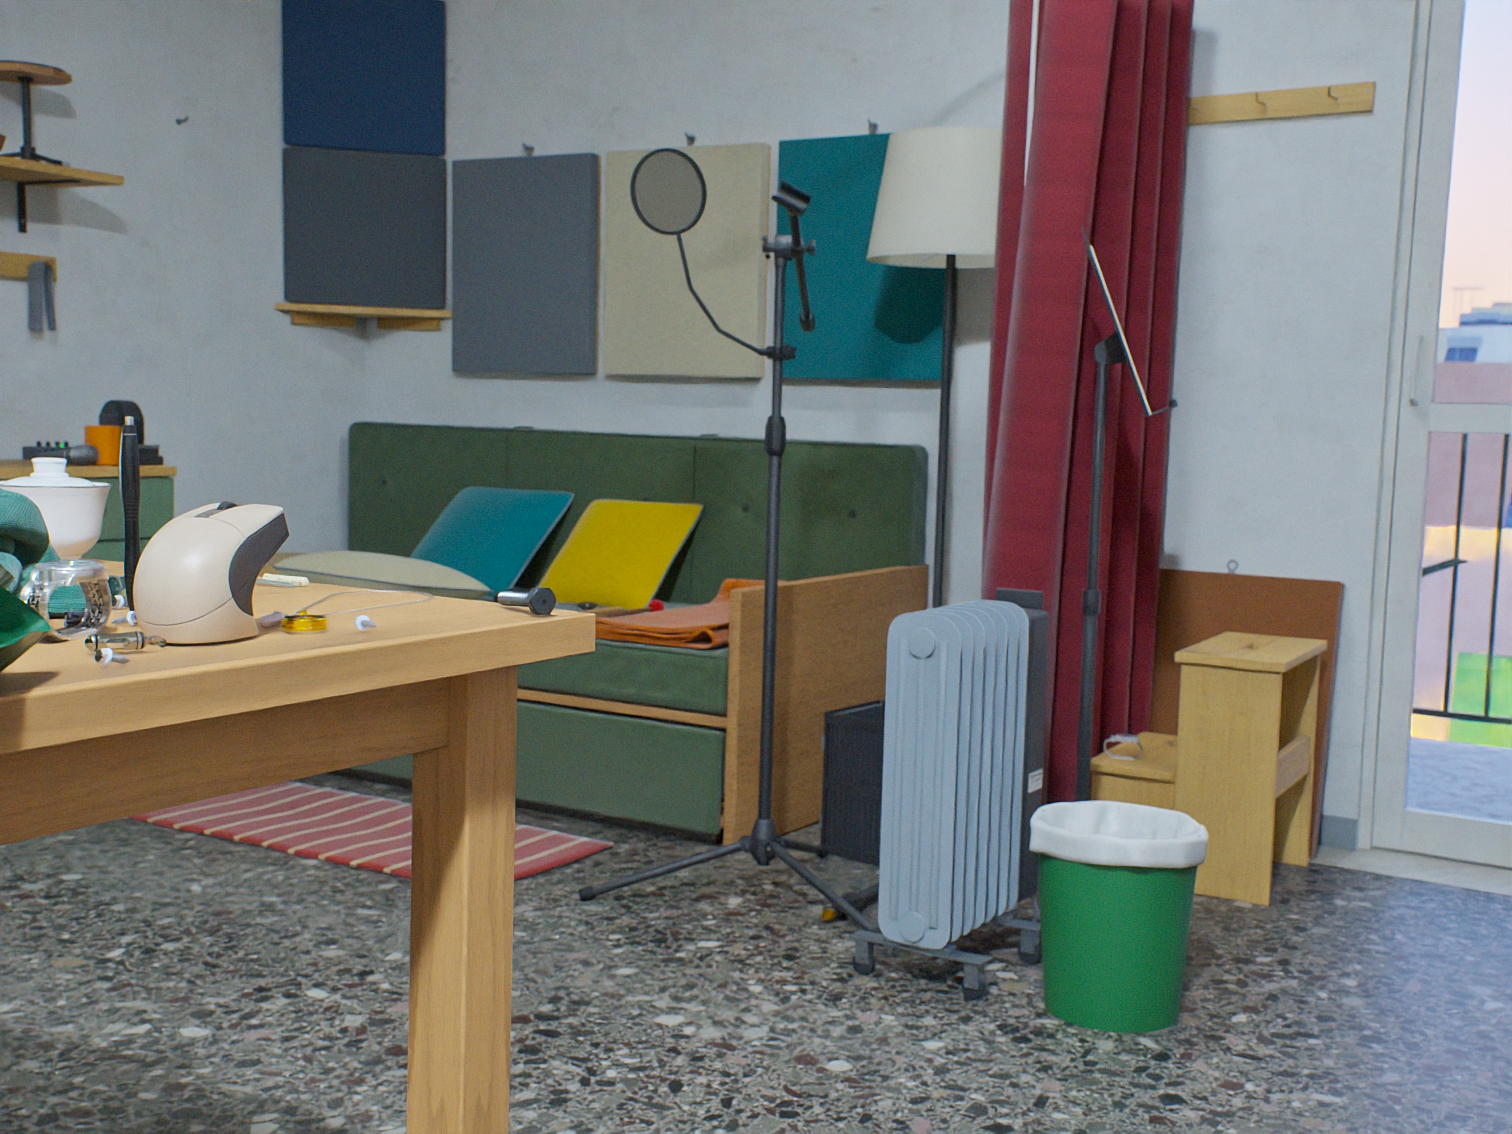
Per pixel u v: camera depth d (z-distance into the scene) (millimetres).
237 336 4889
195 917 3117
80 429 4486
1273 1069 2536
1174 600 3942
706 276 4568
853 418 4426
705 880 3428
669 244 4624
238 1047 2511
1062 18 3435
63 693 929
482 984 1304
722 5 4551
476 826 1283
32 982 2769
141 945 2957
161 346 4677
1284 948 3111
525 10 4893
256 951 2936
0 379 4290
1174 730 3901
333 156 4998
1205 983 2904
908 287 4258
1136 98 3535
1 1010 2646
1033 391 3496
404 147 5041
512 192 4893
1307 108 3774
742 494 4454
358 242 5036
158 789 1060
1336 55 3750
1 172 4108
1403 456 3755
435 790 1289
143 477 4269
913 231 3758
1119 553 3763
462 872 1280
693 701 3658
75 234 4437
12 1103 2310
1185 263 3948
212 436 4839
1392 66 3693
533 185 4851
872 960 2879
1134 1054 2573
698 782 3656
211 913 3142
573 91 4825
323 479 5197
